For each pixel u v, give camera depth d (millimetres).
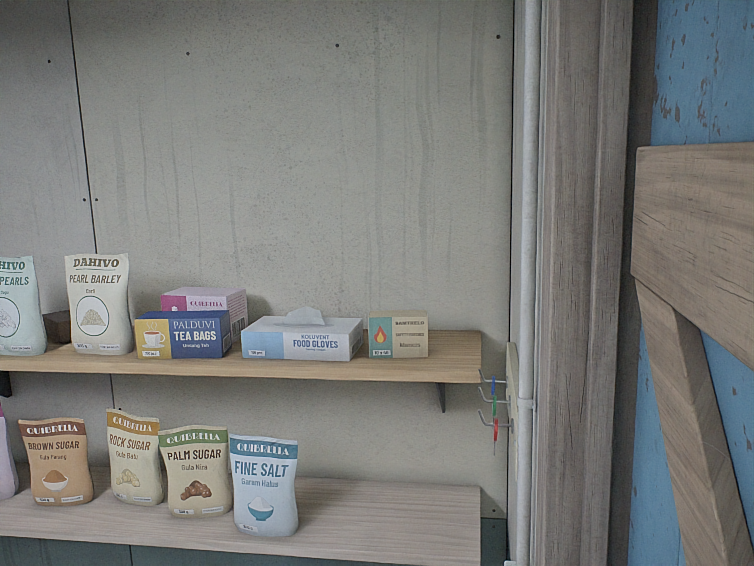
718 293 321
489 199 1311
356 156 1335
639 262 480
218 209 1403
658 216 429
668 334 409
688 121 418
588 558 585
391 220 1350
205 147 1380
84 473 1395
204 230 1418
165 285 1458
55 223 1470
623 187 517
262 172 1372
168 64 1357
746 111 327
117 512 1367
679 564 433
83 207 1451
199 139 1379
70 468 1381
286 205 1378
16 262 1252
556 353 569
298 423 1476
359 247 1372
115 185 1429
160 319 1212
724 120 357
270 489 1240
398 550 1209
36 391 1566
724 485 335
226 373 1179
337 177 1349
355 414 1450
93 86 1391
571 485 591
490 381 1084
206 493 1327
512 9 1233
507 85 1262
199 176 1395
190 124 1375
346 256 1380
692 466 362
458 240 1337
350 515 1331
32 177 1456
